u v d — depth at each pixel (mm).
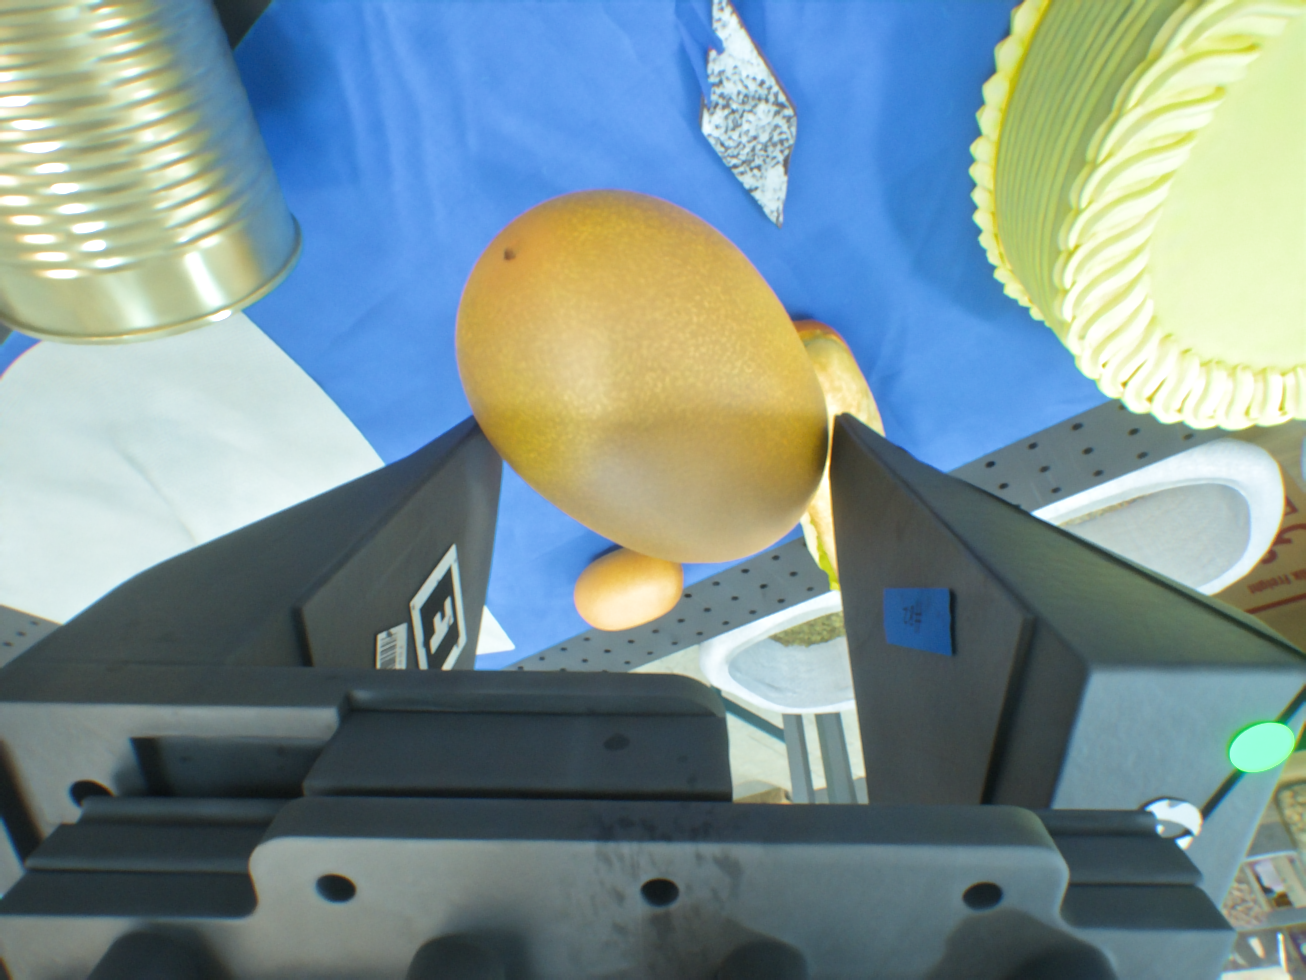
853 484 118
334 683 57
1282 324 286
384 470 100
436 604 101
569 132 290
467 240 324
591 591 471
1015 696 72
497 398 101
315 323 354
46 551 482
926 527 90
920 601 91
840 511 126
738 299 102
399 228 318
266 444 413
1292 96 222
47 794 57
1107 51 225
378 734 54
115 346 360
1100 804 66
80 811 58
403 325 356
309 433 408
